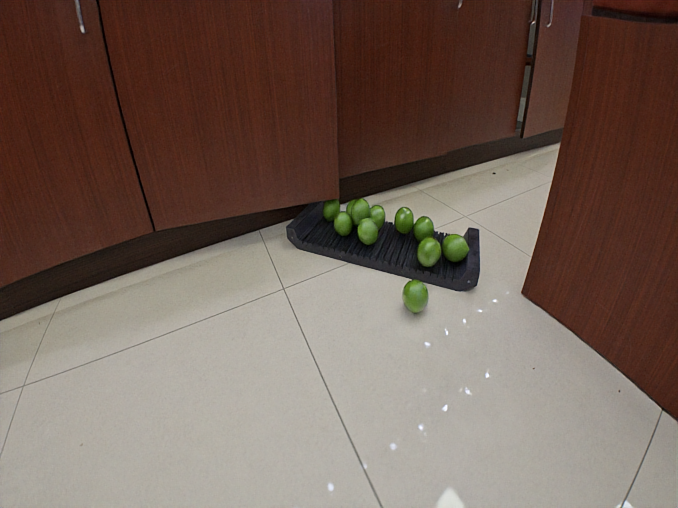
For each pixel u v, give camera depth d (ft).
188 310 1.928
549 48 3.404
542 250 1.581
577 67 1.155
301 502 1.022
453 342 1.556
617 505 0.770
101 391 1.422
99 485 1.035
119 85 1.754
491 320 1.649
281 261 2.318
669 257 0.910
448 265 1.967
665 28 0.739
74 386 1.439
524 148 4.247
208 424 1.286
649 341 1.041
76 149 1.766
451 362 1.456
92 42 1.577
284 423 1.279
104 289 2.181
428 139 3.082
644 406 1.028
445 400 1.296
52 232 1.864
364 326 1.711
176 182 2.127
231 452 1.182
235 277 2.192
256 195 2.304
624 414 1.041
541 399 1.219
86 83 1.651
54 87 1.553
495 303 1.755
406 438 1.181
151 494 1.034
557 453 1.015
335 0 2.173
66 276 2.095
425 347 1.550
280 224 2.824
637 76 0.896
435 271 1.927
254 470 1.122
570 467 0.955
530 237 2.318
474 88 3.189
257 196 2.310
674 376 0.915
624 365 1.186
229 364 1.557
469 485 1.001
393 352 1.545
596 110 1.125
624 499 0.774
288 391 1.409
